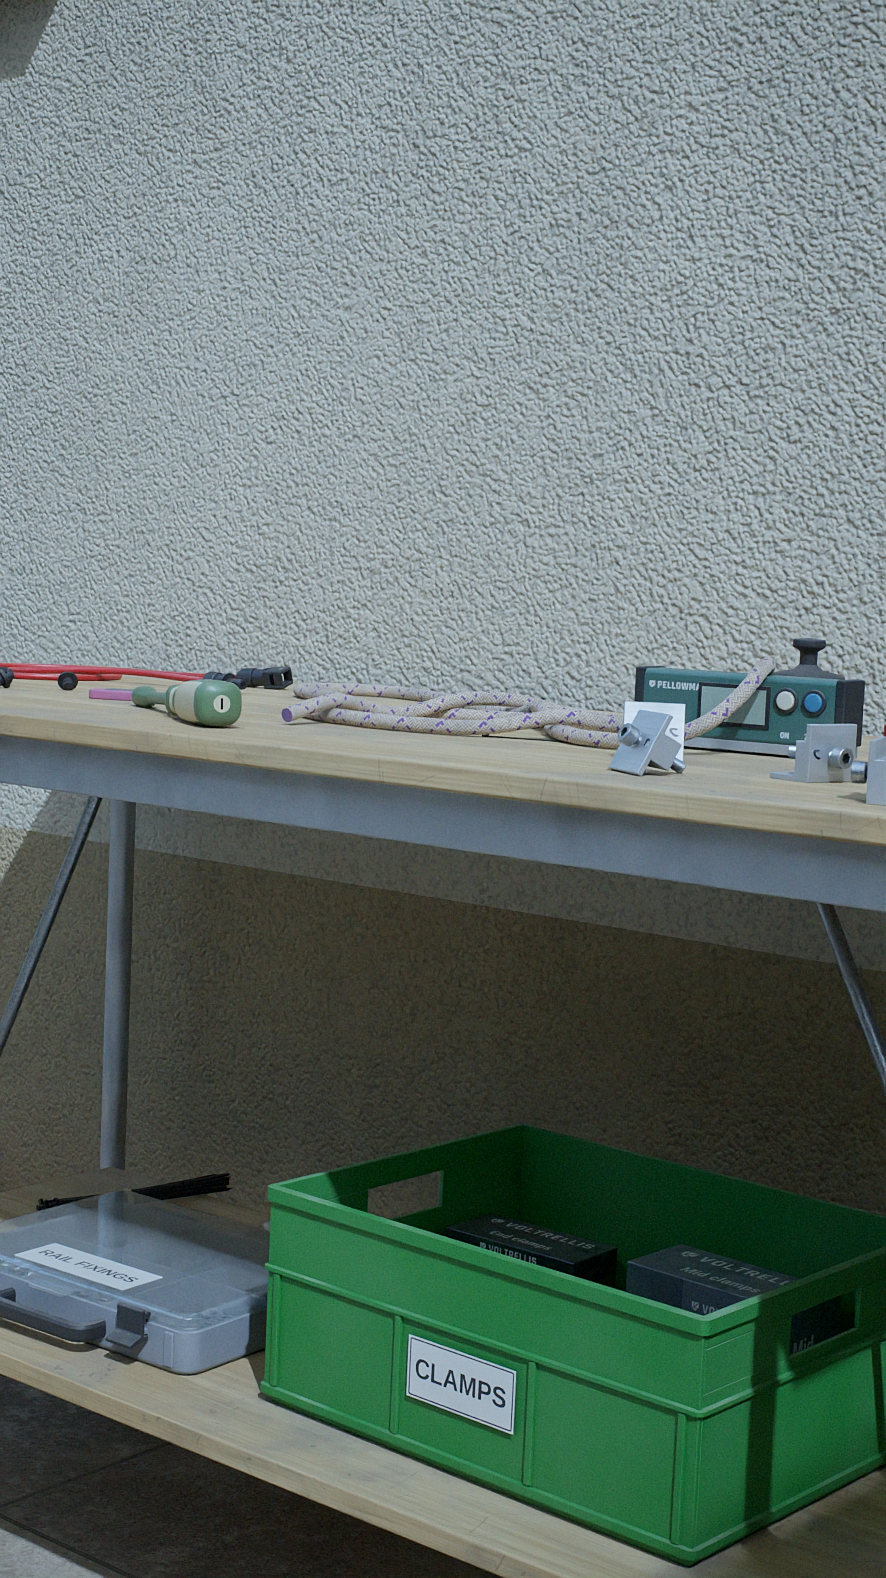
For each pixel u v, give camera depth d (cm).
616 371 202.8
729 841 130.3
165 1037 244.7
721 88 194.5
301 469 228.1
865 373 186.8
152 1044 246.1
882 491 186.3
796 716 155.1
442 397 215.9
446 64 213.7
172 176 238.0
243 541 233.8
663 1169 182.6
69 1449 218.7
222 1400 171.9
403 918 222.0
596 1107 208.0
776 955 194.9
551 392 207.6
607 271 203.0
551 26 205.7
